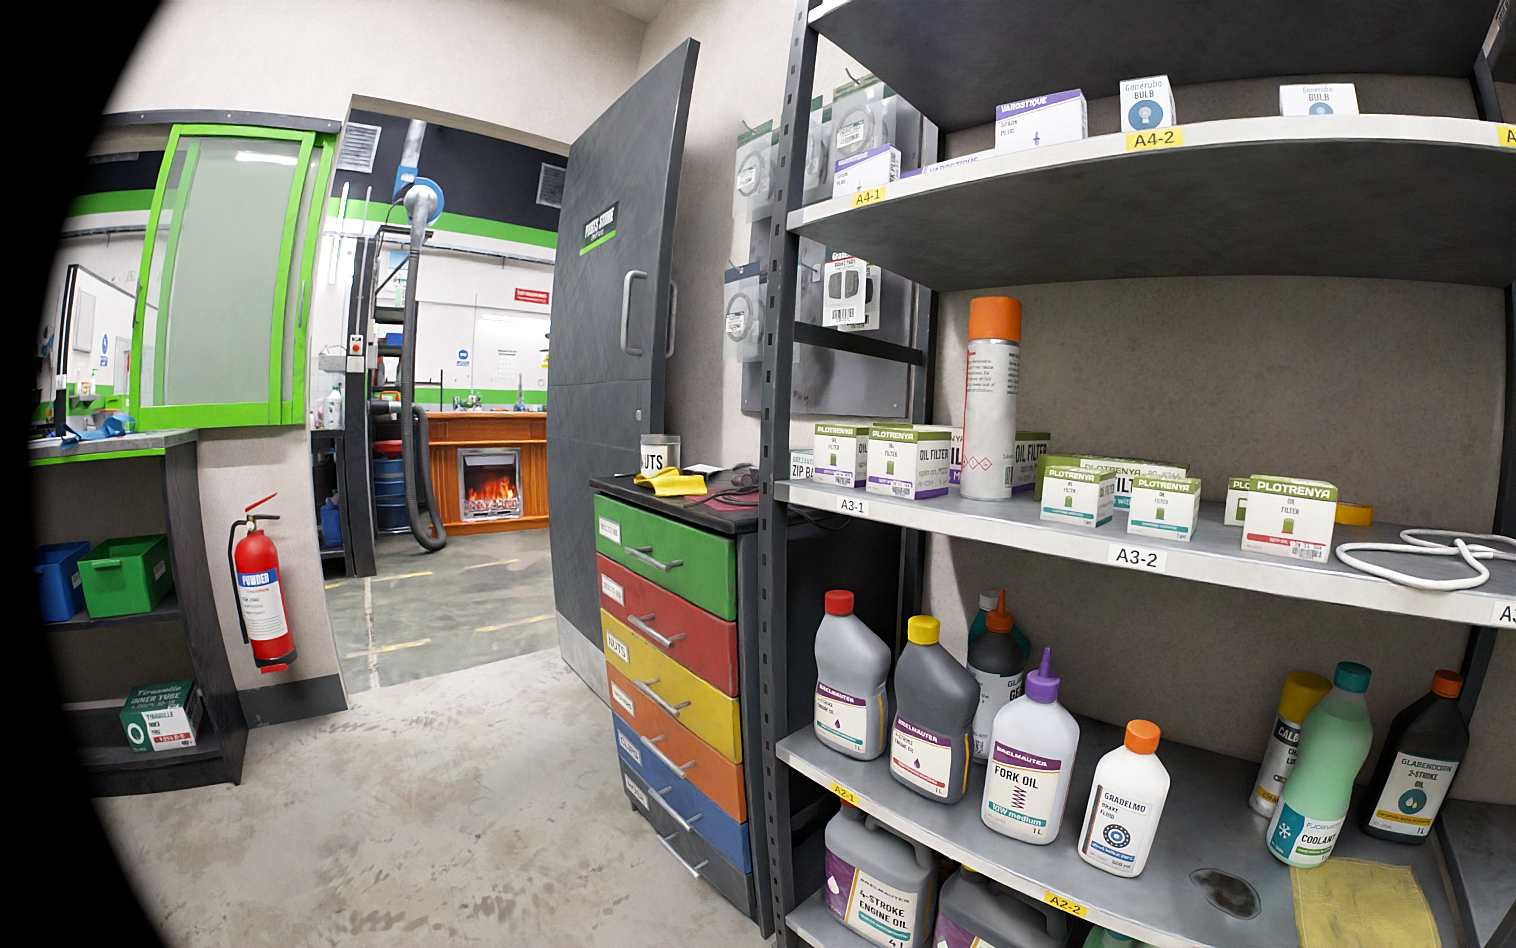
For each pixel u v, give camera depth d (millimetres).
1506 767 417
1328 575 323
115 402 1205
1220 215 475
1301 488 358
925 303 952
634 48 1728
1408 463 538
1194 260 628
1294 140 311
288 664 914
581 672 1689
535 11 1355
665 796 943
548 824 1002
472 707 1392
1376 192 340
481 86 1296
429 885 702
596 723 1468
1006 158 460
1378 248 450
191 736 551
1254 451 670
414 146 2449
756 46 1282
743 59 1319
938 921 649
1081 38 602
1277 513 371
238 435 864
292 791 737
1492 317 445
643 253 1223
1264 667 665
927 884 692
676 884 918
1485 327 454
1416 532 460
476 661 1683
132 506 541
